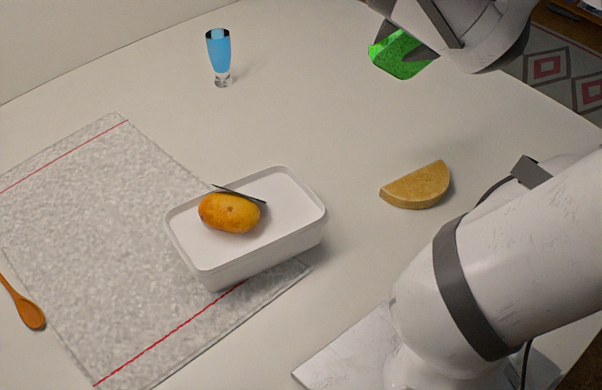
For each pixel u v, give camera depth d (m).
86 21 1.134
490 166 0.962
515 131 1.032
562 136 1.025
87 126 1.039
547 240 0.301
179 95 1.110
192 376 0.687
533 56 2.794
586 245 0.278
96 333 0.723
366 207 0.895
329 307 0.764
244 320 0.744
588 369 1.529
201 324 0.739
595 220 0.270
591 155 0.303
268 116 1.058
